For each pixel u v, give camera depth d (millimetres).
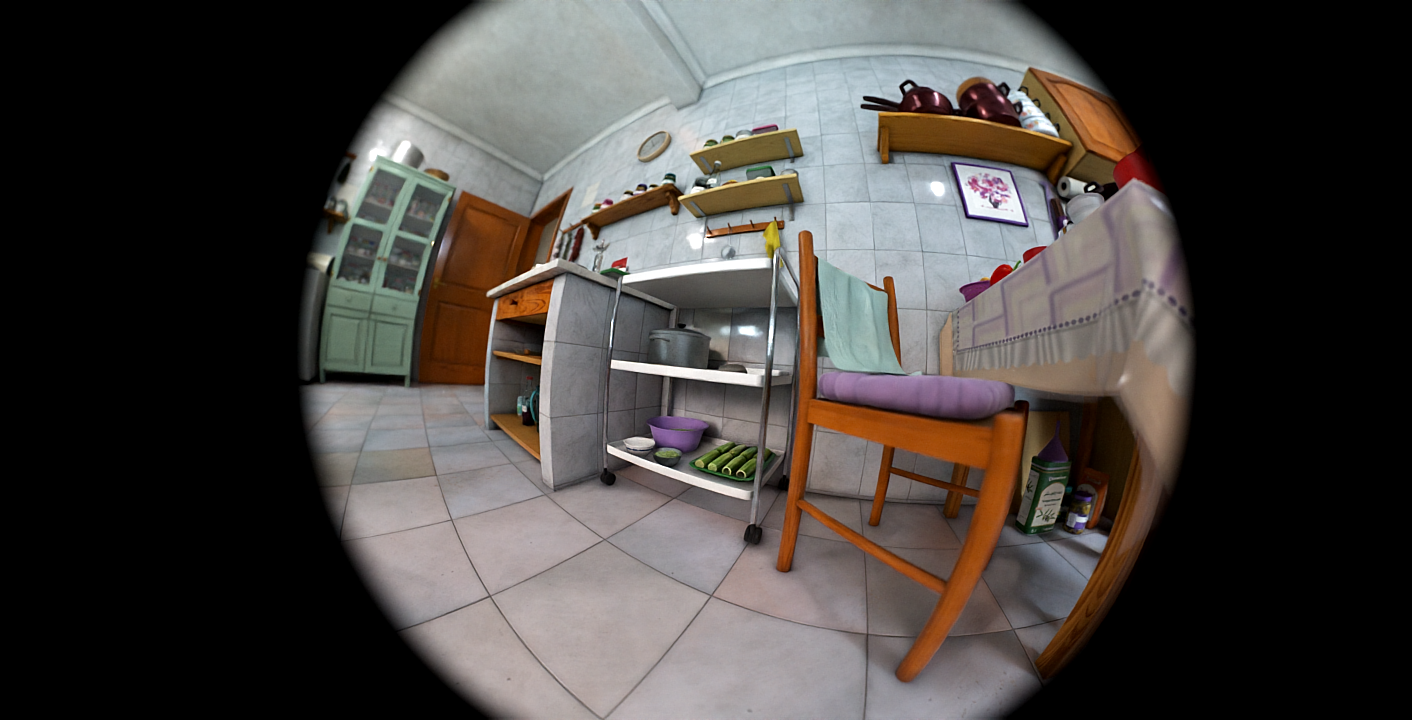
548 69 944
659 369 718
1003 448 179
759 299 926
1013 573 288
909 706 104
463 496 419
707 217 1220
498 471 628
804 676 197
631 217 1452
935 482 530
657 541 540
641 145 1491
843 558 510
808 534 631
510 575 271
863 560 493
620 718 97
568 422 727
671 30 870
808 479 930
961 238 774
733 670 211
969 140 652
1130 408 79
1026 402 367
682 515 689
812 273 533
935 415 288
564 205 1884
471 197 1497
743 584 424
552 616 229
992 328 483
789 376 905
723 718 125
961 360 650
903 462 806
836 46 953
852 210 953
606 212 1381
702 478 692
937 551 470
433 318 1390
